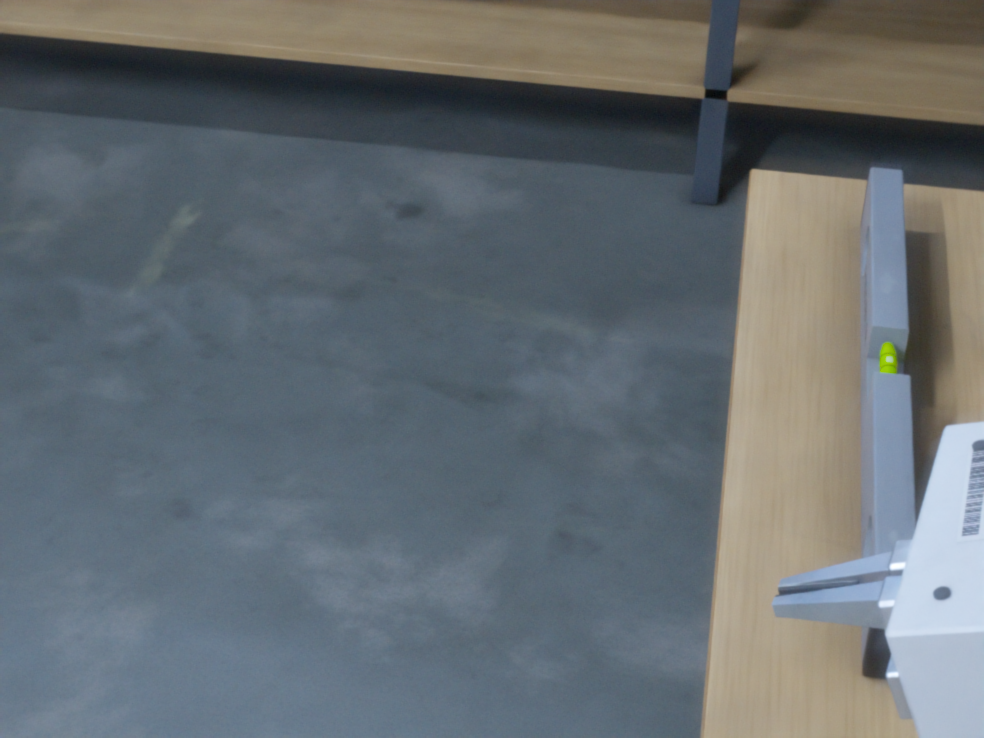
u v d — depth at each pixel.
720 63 2.904
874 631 1.010
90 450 2.522
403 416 2.596
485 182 3.083
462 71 2.976
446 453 2.535
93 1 3.110
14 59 3.374
